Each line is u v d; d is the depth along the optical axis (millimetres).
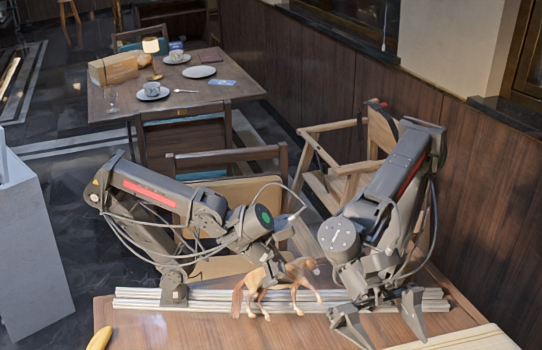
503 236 1286
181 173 2022
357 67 2078
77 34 7384
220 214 889
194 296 1097
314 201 2489
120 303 1119
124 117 2204
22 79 5675
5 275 1860
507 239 1271
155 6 4171
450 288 940
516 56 1206
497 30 1205
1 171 1774
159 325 1056
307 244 1838
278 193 1461
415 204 825
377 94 1940
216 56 2730
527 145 1154
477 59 1304
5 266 1845
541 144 1110
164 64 2801
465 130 1398
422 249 1628
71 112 4380
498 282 1327
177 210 933
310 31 2534
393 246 591
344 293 987
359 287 659
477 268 1418
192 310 1069
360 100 2107
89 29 7562
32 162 3596
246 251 913
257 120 3519
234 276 1148
